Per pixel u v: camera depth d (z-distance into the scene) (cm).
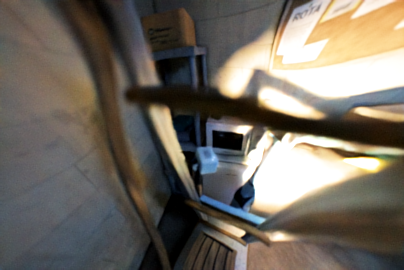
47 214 45.7
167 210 148.0
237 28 82.7
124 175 25.9
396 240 16.4
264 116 11.2
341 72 81.6
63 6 14.0
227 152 99.4
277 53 82.4
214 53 99.7
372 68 79.6
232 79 108.2
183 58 109.5
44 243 47.3
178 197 163.9
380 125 7.6
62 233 50.3
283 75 90.3
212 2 78.8
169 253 106.7
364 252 108.5
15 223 41.5
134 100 21.8
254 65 94.6
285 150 54.1
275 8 73.1
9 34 38.2
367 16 70.1
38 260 47.6
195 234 107.2
